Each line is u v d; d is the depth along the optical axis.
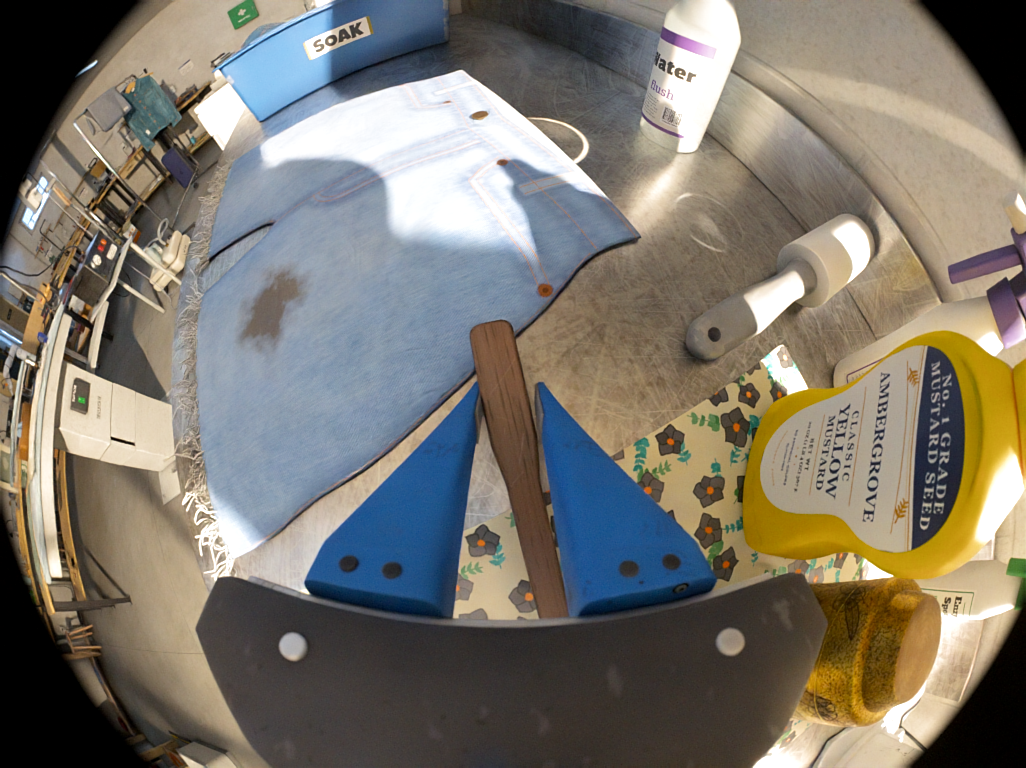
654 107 0.219
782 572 0.142
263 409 0.171
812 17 0.071
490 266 0.199
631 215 0.220
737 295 0.173
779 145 0.198
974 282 0.070
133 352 1.196
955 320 0.066
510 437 0.147
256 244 0.219
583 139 0.252
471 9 0.459
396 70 0.337
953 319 0.068
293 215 0.222
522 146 0.237
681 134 0.229
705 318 0.173
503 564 0.152
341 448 0.166
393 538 0.066
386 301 0.188
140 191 1.786
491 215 0.211
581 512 0.079
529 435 0.147
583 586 0.059
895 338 0.119
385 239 0.206
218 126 0.443
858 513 0.073
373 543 0.063
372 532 0.067
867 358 0.145
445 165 0.229
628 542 0.068
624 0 0.214
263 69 0.239
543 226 0.208
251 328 0.190
